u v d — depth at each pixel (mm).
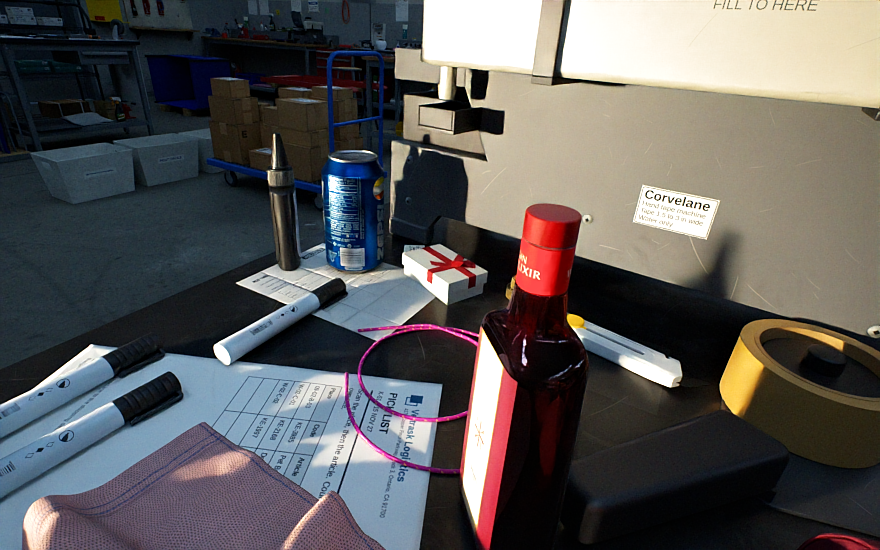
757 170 350
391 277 492
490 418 197
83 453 273
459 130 441
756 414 312
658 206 399
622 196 414
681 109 365
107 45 4150
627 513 219
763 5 272
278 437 292
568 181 438
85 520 206
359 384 340
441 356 376
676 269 409
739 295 387
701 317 455
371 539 227
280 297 443
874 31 250
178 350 364
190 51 7778
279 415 308
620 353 373
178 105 6151
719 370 380
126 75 4588
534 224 163
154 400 301
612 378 363
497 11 362
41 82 6304
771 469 245
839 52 261
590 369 371
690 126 366
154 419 299
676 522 255
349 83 5245
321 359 364
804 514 261
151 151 3318
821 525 258
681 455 241
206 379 336
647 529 250
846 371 314
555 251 163
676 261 406
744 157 352
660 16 303
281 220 461
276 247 484
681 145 374
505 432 184
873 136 308
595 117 404
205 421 300
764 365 304
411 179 546
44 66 4586
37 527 205
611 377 364
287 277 479
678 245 401
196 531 229
